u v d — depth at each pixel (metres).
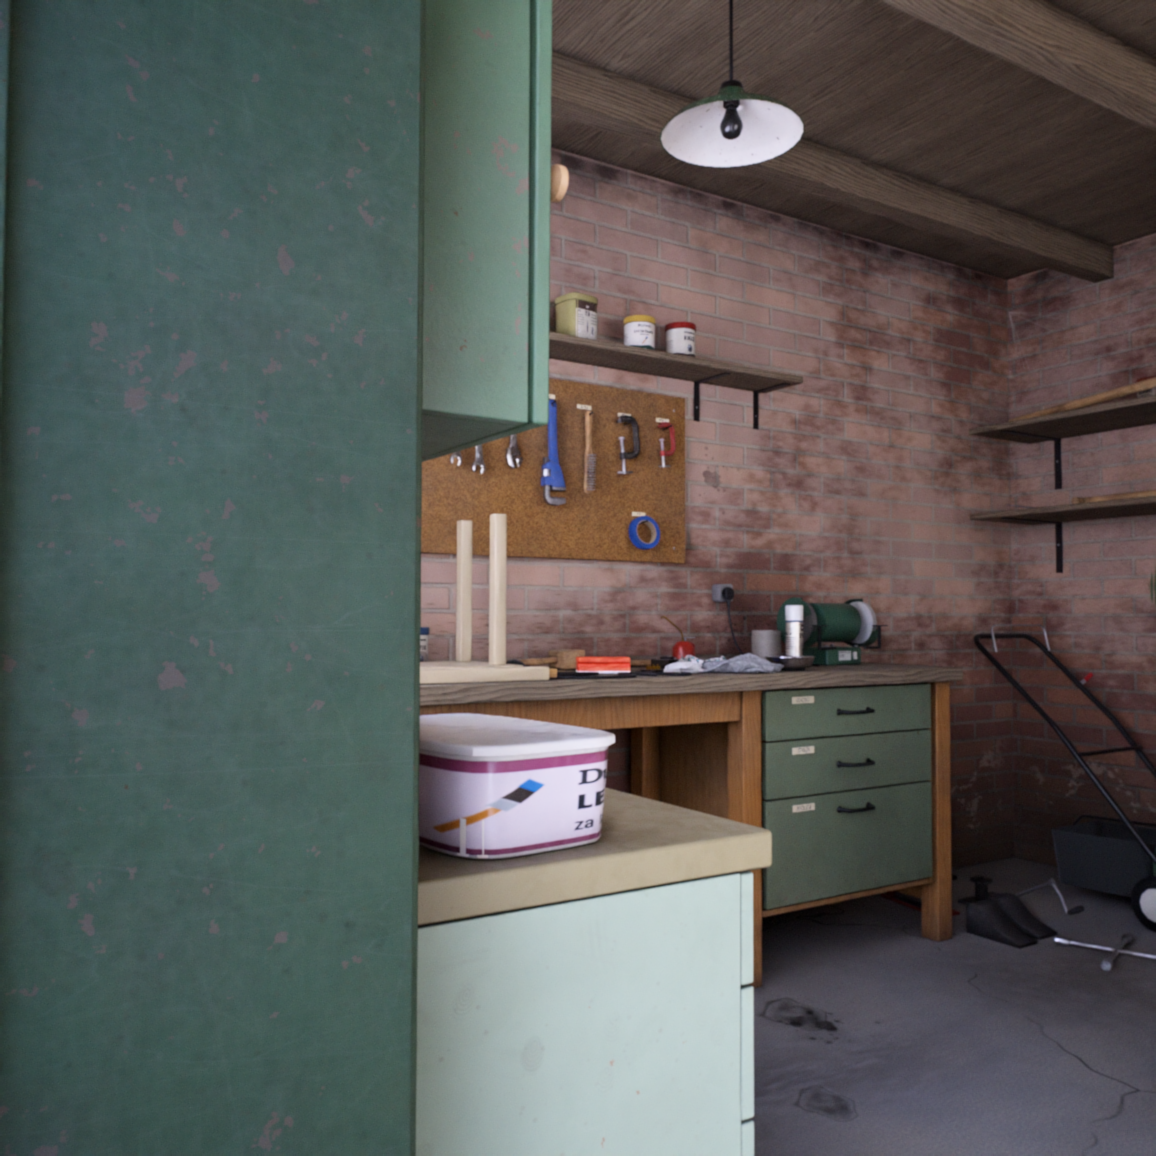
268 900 0.605
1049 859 4.349
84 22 0.566
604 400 3.356
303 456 0.624
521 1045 0.873
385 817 0.646
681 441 3.524
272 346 0.616
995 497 4.493
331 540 0.632
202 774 0.587
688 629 3.554
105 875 0.559
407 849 0.653
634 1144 0.932
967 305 4.428
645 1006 0.943
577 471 3.292
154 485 0.578
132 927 0.565
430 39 0.811
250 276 0.610
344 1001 0.628
